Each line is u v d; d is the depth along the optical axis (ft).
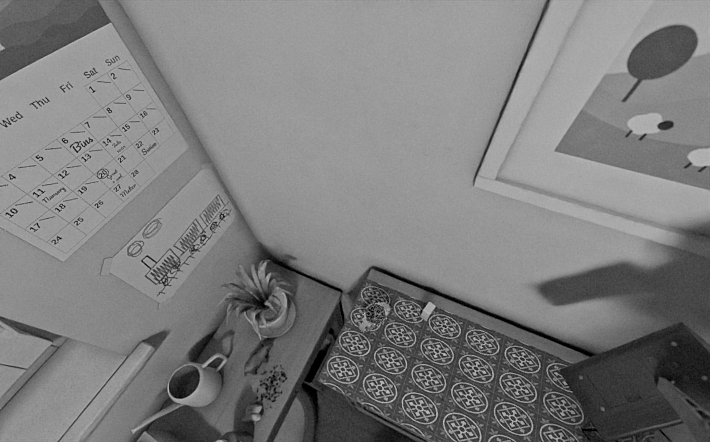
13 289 1.513
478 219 1.619
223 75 1.600
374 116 1.390
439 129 1.296
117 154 1.737
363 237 2.305
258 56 1.405
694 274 1.310
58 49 1.364
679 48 0.773
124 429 2.516
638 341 1.066
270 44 1.326
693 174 0.982
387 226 2.048
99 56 1.508
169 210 2.191
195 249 2.563
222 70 1.575
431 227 1.849
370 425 4.739
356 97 1.351
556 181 1.209
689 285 1.365
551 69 0.923
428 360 2.127
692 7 0.710
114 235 1.886
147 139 1.867
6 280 1.476
